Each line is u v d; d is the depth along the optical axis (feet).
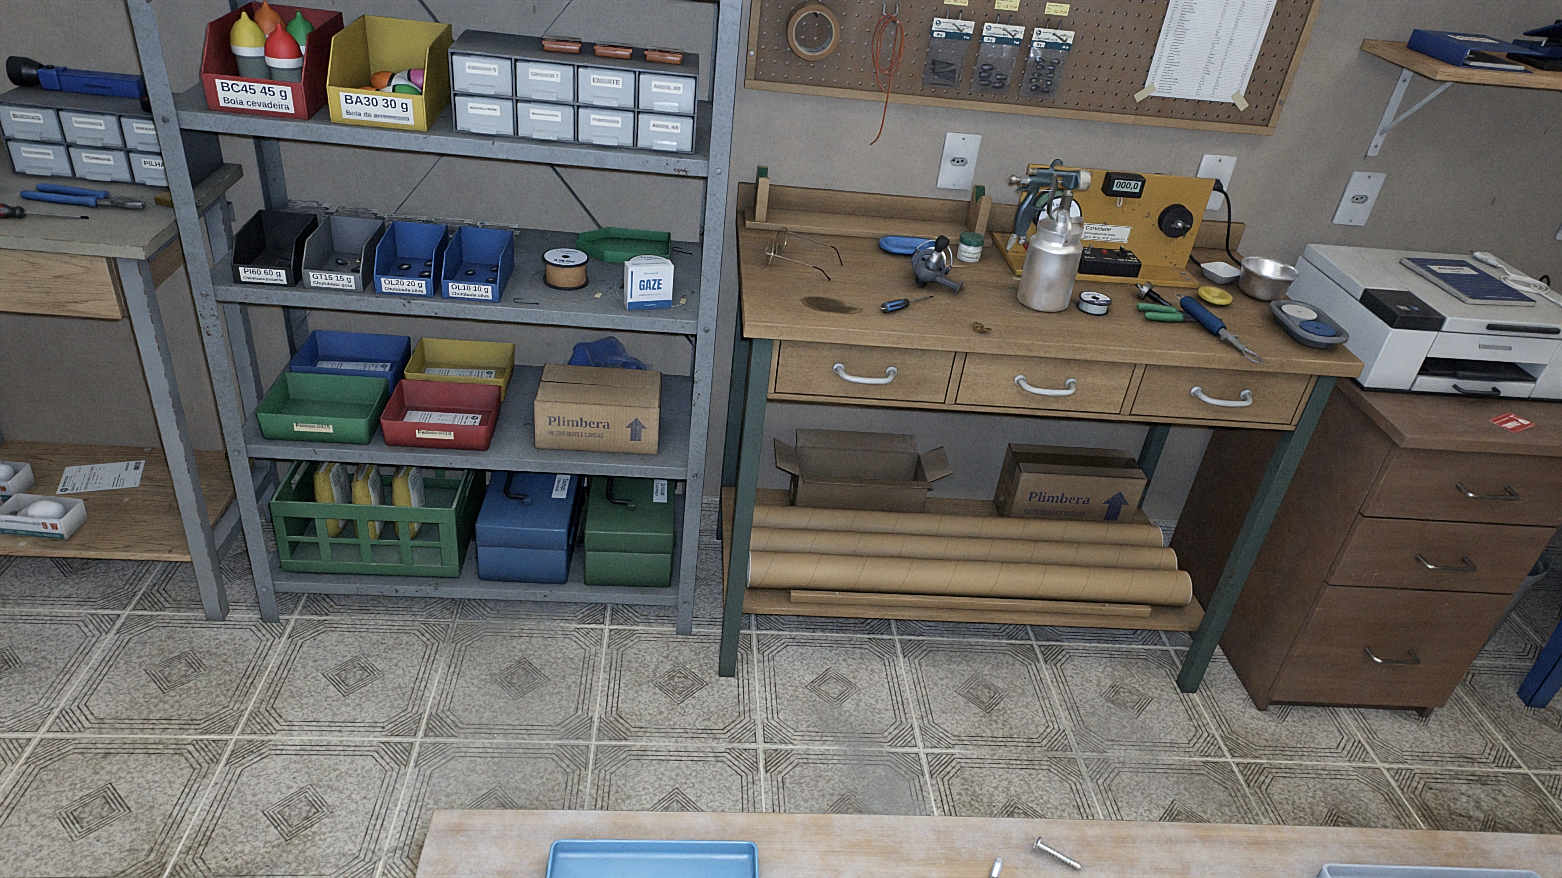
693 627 7.750
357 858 5.893
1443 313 6.497
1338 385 6.888
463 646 7.339
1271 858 3.105
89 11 6.415
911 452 8.271
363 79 6.101
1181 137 7.260
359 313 7.570
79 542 6.969
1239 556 7.061
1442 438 6.275
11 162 6.327
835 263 6.634
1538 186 7.641
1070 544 7.775
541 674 7.194
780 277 6.349
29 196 6.052
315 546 7.482
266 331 7.601
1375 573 6.923
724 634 7.133
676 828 2.958
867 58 6.763
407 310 6.153
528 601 7.797
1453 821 7.009
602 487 7.666
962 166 7.239
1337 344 6.386
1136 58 6.880
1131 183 6.643
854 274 6.515
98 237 5.762
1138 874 3.003
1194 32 6.812
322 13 6.051
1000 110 6.988
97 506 7.293
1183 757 7.207
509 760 6.558
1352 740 7.530
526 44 5.761
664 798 6.440
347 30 5.780
